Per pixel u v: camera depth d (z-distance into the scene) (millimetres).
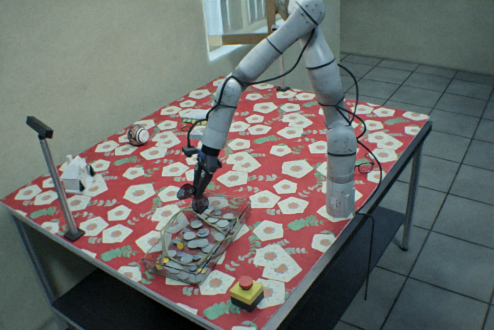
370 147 1985
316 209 1643
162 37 2581
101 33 2223
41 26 1937
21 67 1910
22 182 2055
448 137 3723
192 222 1623
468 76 4849
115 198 1808
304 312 2021
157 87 2652
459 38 4839
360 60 5482
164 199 1775
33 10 1883
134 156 2088
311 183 1786
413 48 5202
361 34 5488
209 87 2739
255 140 2121
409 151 1937
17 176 2025
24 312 2219
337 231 1531
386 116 2230
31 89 1979
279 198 1719
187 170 1944
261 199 1723
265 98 2528
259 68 1296
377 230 2450
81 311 2118
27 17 1869
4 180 1973
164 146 2146
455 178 3209
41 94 2029
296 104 2428
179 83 2801
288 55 3827
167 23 2585
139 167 1999
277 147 2049
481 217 2815
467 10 4644
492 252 2538
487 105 4196
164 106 2552
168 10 2564
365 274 2183
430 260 2542
